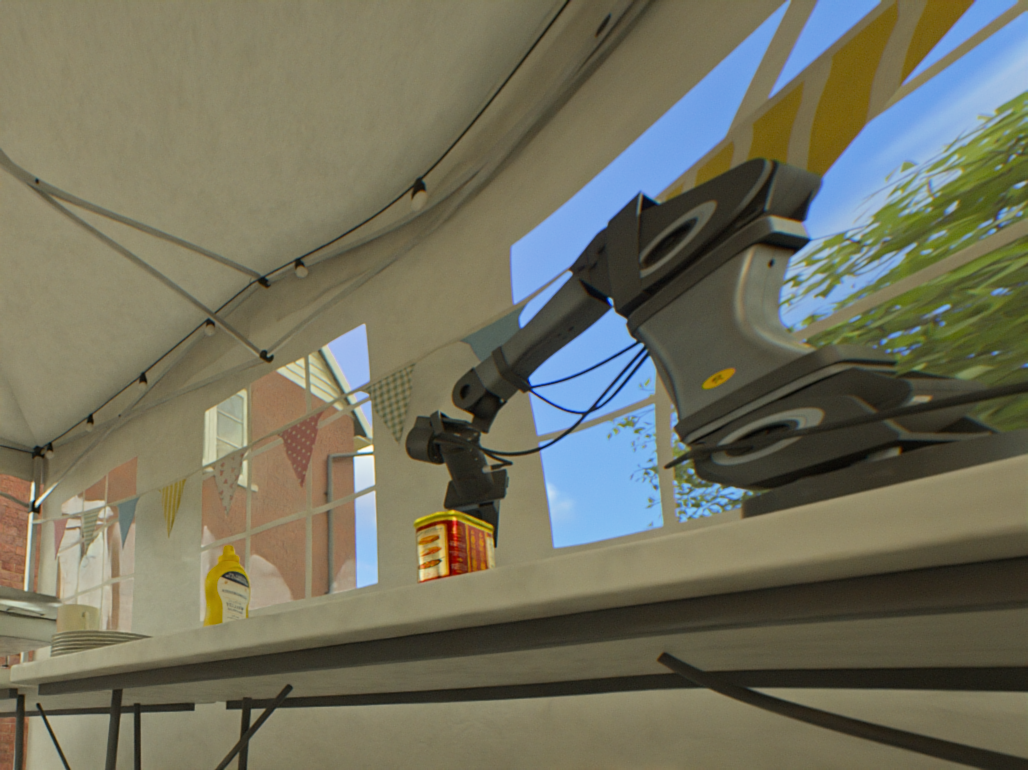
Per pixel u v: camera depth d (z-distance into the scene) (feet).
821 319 3.648
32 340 9.440
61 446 11.818
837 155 3.653
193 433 8.415
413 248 5.648
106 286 8.036
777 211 2.027
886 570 1.312
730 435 1.794
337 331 6.491
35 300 8.582
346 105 5.361
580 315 2.297
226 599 3.387
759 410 1.806
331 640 2.337
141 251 7.313
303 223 6.396
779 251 1.988
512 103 5.155
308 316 6.555
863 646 2.153
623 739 3.912
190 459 8.426
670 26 4.575
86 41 5.614
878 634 1.953
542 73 5.042
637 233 2.118
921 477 1.637
